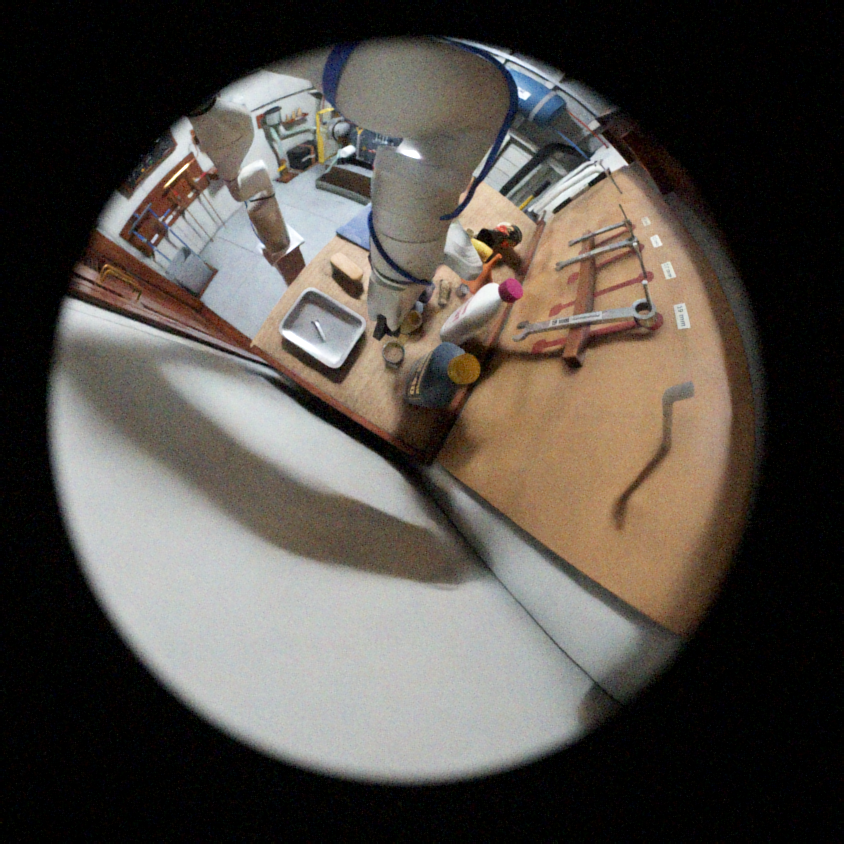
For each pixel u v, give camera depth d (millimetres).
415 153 71
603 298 180
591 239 209
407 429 499
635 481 86
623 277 144
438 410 514
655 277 88
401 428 496
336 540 117
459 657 56
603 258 188
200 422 111
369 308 245
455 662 52
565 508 138
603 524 96
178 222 443
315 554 93
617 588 54
